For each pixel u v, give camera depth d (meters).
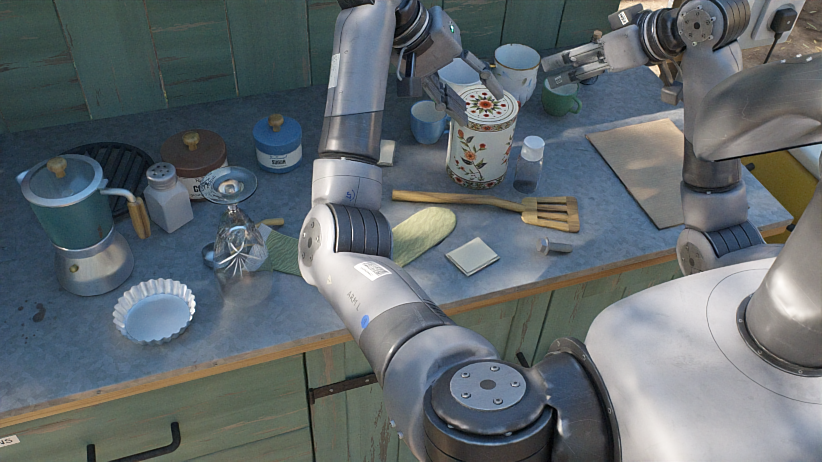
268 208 1.142
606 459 0.559
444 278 1.061
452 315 1.084
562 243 1.103
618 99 1.384
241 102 1.323
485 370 0.584
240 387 1.035
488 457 0.535
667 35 0.915
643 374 0.536
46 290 1.012
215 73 1.287
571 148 1.278
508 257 1.095
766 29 1.410
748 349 0.553
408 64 0.927
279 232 1.108
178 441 1.022
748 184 1.235
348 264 0.766
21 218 1.103
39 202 0.891
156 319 0.986
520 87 1.302
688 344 0.553
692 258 1.001
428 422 0.559
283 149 1.161
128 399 0.971
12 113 1.215
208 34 1.233
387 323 0.678
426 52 0.943
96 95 1.242
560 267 1.087
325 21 1.287
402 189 1.186
